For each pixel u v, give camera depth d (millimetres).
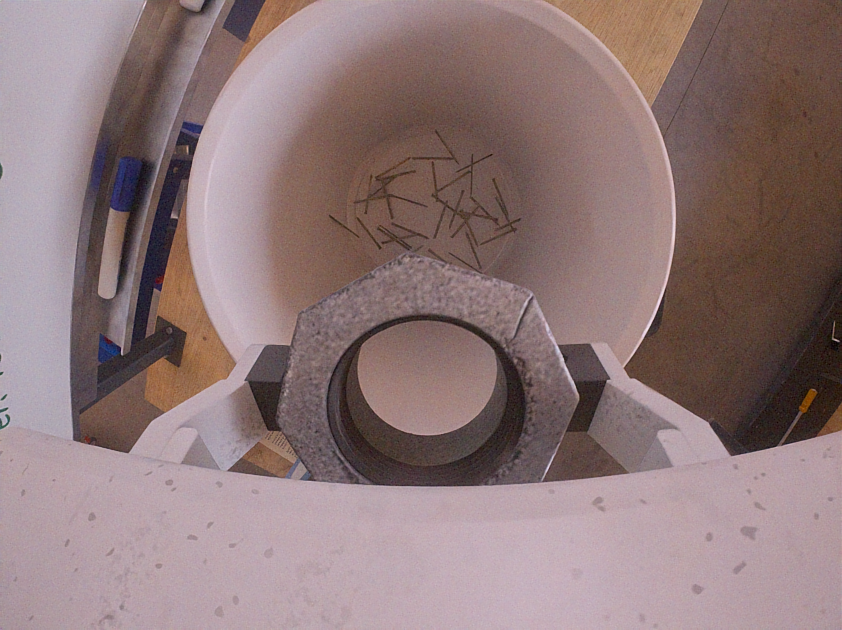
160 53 217
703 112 1090
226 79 1176
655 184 164
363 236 440
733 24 955
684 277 1299
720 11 946
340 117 275
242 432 80
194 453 61
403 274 69
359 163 409
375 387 269
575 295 258
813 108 1004
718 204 1194
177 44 215
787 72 977
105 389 368
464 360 309
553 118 228
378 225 434
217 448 74
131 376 421
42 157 171
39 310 220
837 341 1066
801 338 1333
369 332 71
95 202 246
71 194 210
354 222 437
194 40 214
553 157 273
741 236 1222
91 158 214
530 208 381
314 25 151
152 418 1718
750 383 1426
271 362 86
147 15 186
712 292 1307
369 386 267
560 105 206
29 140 155
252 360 86
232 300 211
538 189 342
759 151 1104
